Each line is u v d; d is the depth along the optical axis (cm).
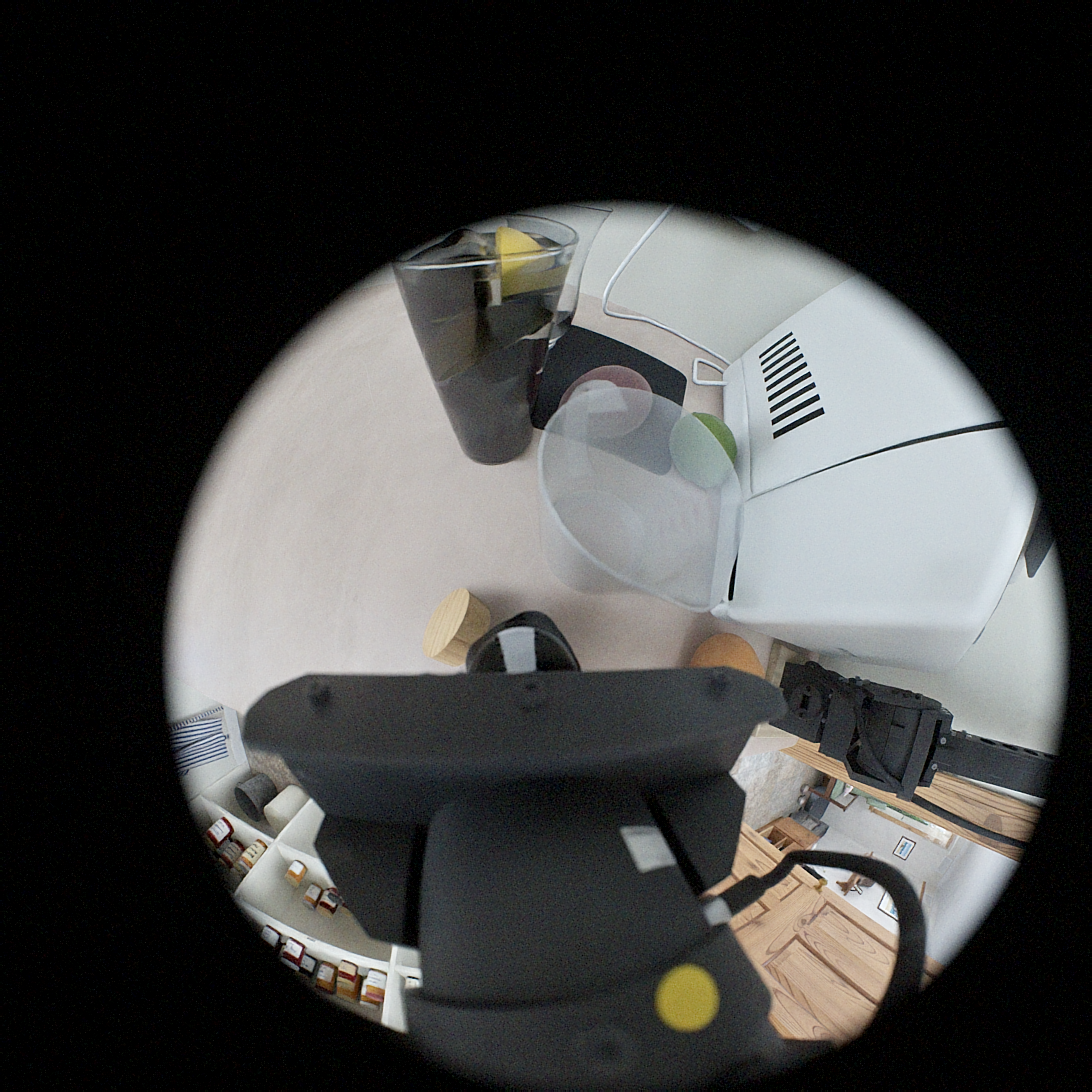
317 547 9.6
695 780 6.0
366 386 7.3
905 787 10.2
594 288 10.4
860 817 199.0
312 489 8.1
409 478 11.9
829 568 10.4
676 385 17.8
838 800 238.7
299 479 7.1
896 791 10.9
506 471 14.6
